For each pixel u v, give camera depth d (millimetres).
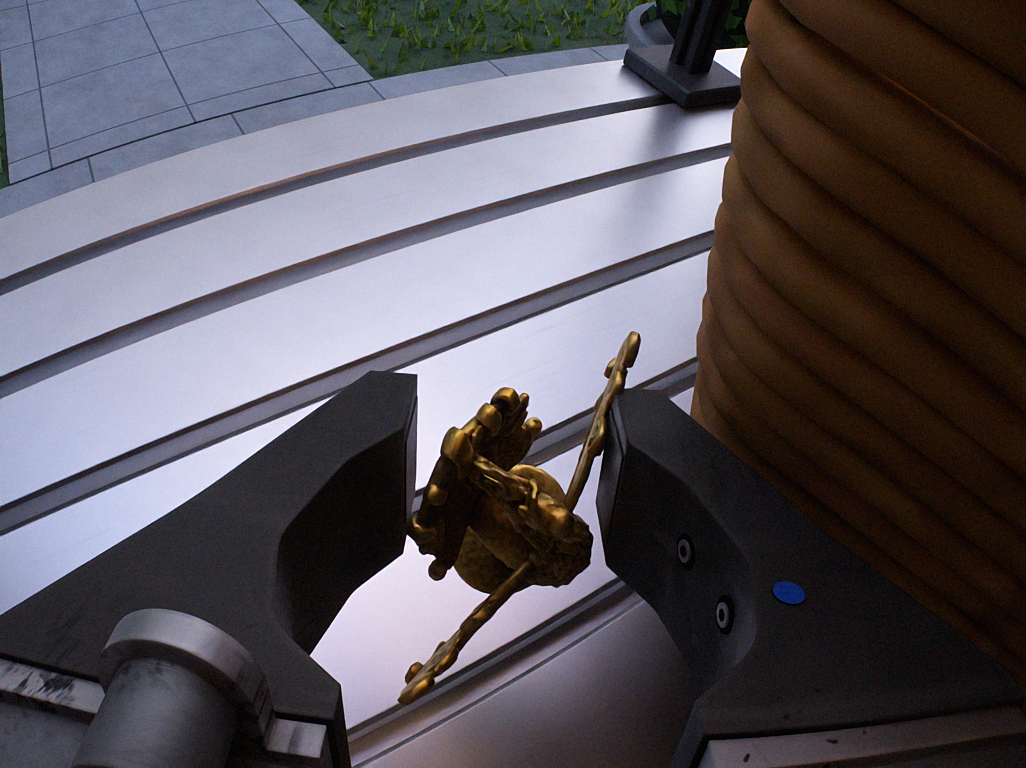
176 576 78
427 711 197
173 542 84
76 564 192
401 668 193
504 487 112
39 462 210
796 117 90
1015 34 59
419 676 116
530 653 214
